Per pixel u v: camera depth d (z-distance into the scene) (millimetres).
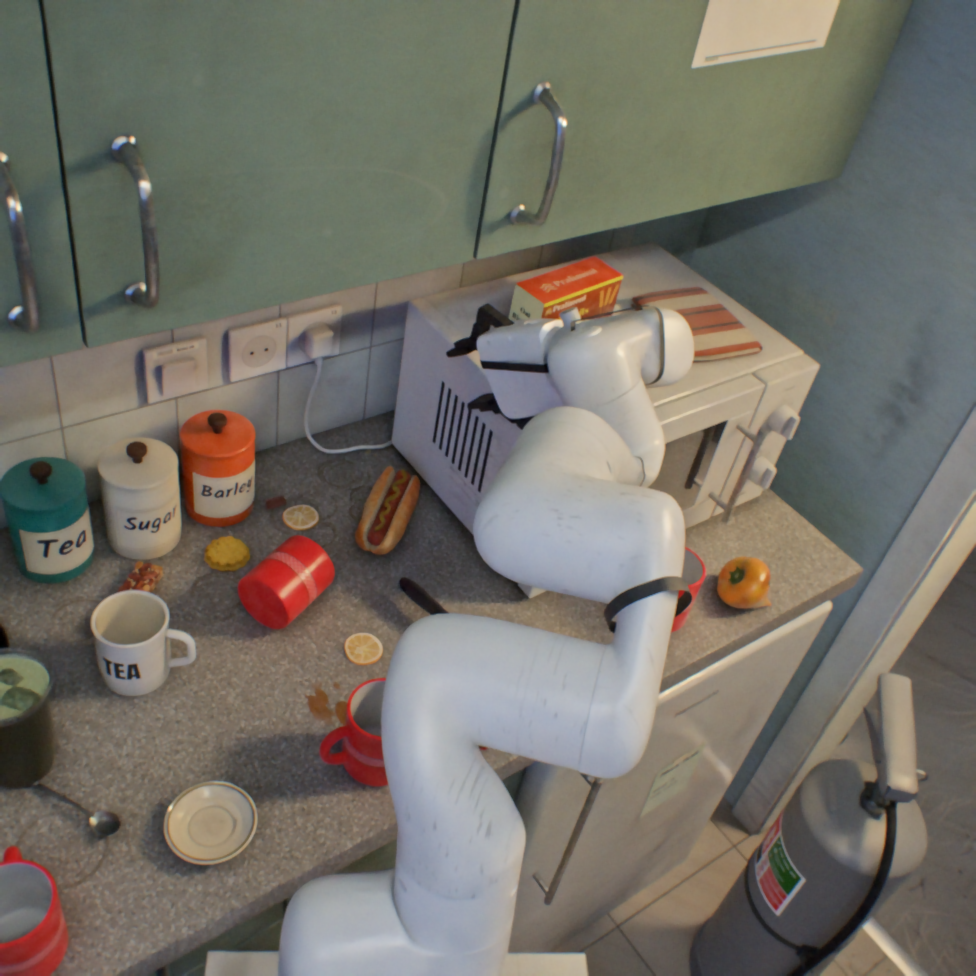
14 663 1069
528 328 1067
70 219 789
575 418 791
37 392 1250
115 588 1306
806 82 1203
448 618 692
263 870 1066
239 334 1362
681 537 697
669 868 2059
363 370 1554
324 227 931
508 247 1087
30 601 1271
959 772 2427
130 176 793
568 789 1393
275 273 932
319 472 1520
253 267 913
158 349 1303
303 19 794
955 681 2638
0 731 1014
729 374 1386
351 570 1388
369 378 1573
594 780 1316
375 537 1381
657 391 1332
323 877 721
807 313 1708
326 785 1148
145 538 1319
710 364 1397
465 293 1436
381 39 844
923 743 2475
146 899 1026
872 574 1760
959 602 2858
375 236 972
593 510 685
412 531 1459
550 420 790
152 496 1279
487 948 686
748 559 1427
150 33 734
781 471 1858
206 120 800
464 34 888
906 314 1560
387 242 986
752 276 1778
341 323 1468
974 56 1365
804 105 1229
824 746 2044
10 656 1071
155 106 770
